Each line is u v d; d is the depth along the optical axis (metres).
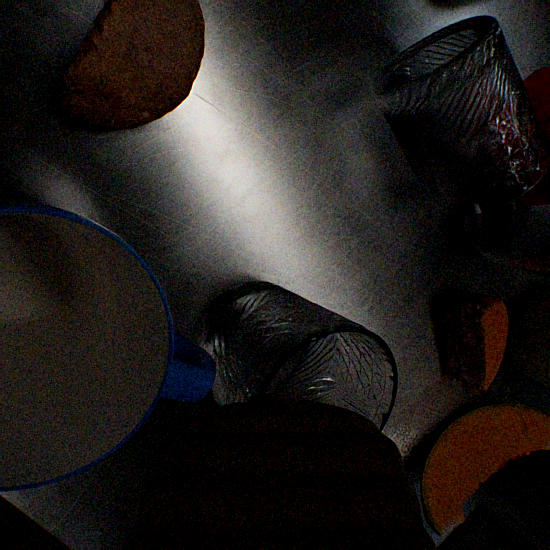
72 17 0.195
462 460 0.382
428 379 0.382
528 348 0.404
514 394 0.462
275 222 0.273
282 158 0.264
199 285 0.261
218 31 0.227
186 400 0.177
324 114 0.269
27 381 0.177
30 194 0.207
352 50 0.266
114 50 0.174
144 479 0.278
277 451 0.161
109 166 0.221
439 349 0.378
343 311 0.316
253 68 0.241
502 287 0.399
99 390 0.167
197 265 0.257
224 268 0.266
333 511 0.133
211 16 0.223
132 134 0.222
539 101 0.331
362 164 0.291
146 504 0.136
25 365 0.186
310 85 0.259
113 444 0.146
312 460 0.157
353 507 0.134
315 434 0.173
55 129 0.205
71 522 0.262
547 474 1.264
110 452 0.145
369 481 0.146
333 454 0.159
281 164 0.265
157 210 0.238
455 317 0.346
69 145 0.210
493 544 2.585
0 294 0.207
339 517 0.131
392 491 0.140
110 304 0.184
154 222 0.239
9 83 0.191
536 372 0.407
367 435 0.171
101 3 0.199
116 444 0.146
